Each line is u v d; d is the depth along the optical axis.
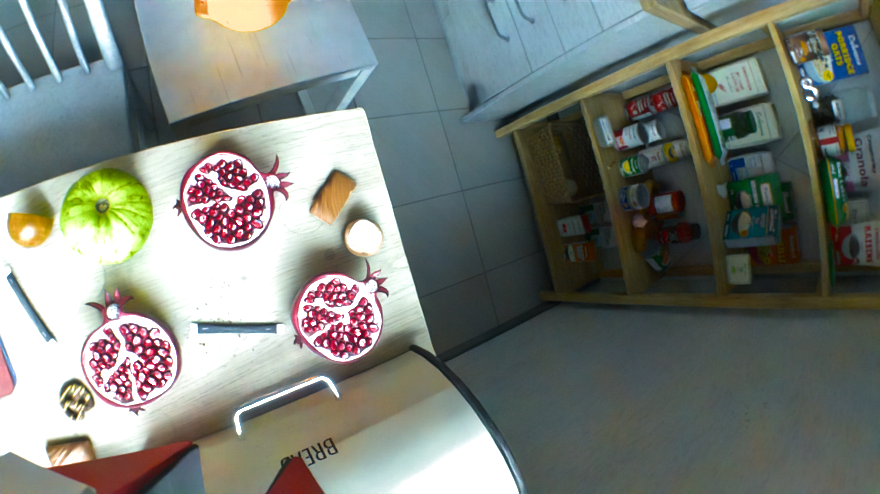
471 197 1.475
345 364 0.472
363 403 0.405
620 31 0.803
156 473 0.065
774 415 0.493
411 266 1.341
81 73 0.508
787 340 0.677
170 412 0.365
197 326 0.385
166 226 0.376
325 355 0.410
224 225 0.364
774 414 0.495
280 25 0.557
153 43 0.456
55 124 0.488
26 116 0.453
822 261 0.650
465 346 1.375
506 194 1.561
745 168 0.956
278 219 0.440
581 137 1.514
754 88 0.835
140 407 0.314
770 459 0.412
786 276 0.988
